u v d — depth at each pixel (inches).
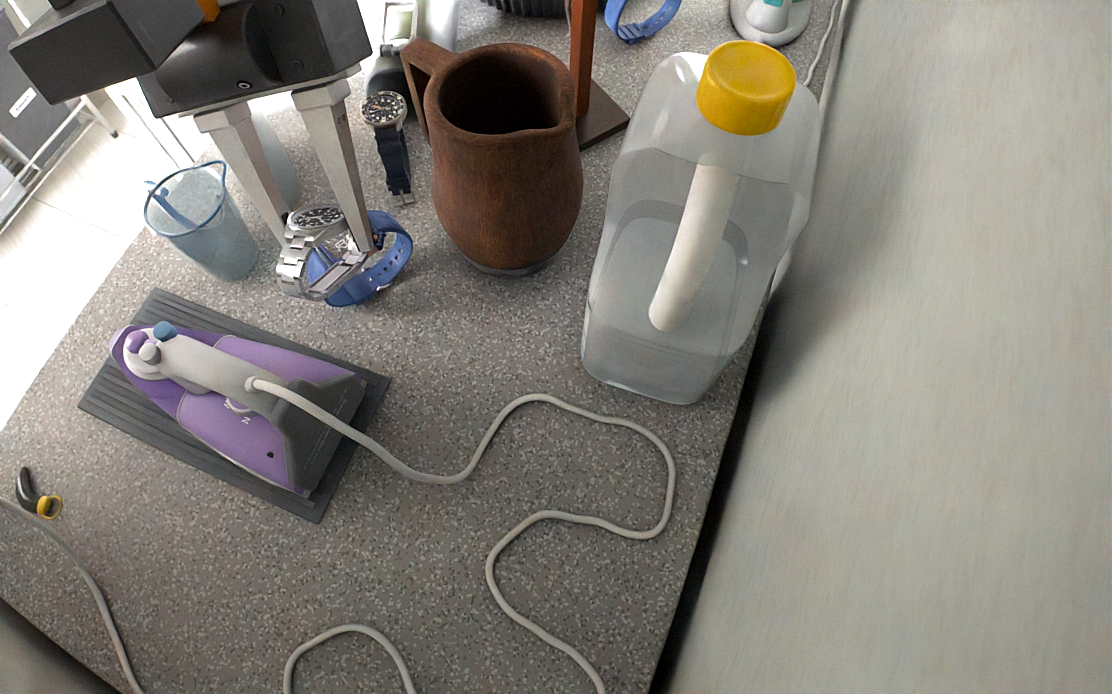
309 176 23.15
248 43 10.53
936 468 7.43
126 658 15.55
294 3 10.60
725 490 19.29
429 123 15.73
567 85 15.81
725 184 11.96
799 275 20.26
